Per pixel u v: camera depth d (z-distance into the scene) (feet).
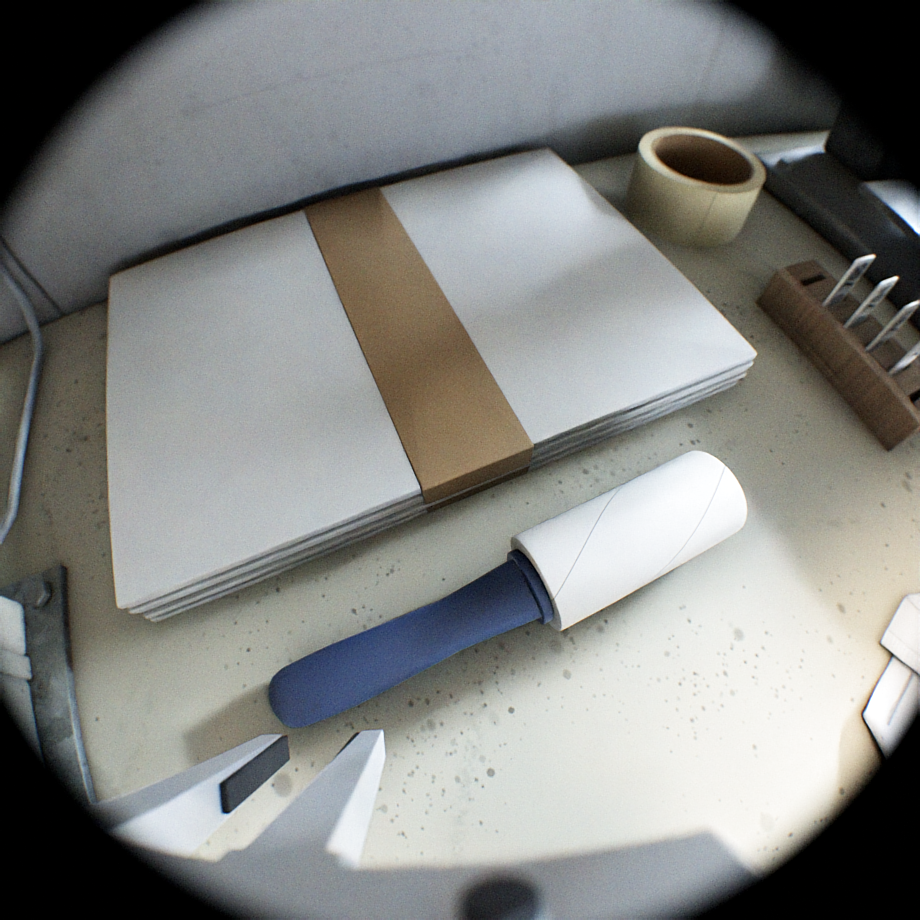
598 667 0.664
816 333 0.896
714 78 1.213
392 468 0.724
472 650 0.681
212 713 0.639
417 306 0.892
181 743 0.617
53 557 0.757
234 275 0.960
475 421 0.760
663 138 1.119
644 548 0.612
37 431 0.895
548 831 0.562
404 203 1.066
